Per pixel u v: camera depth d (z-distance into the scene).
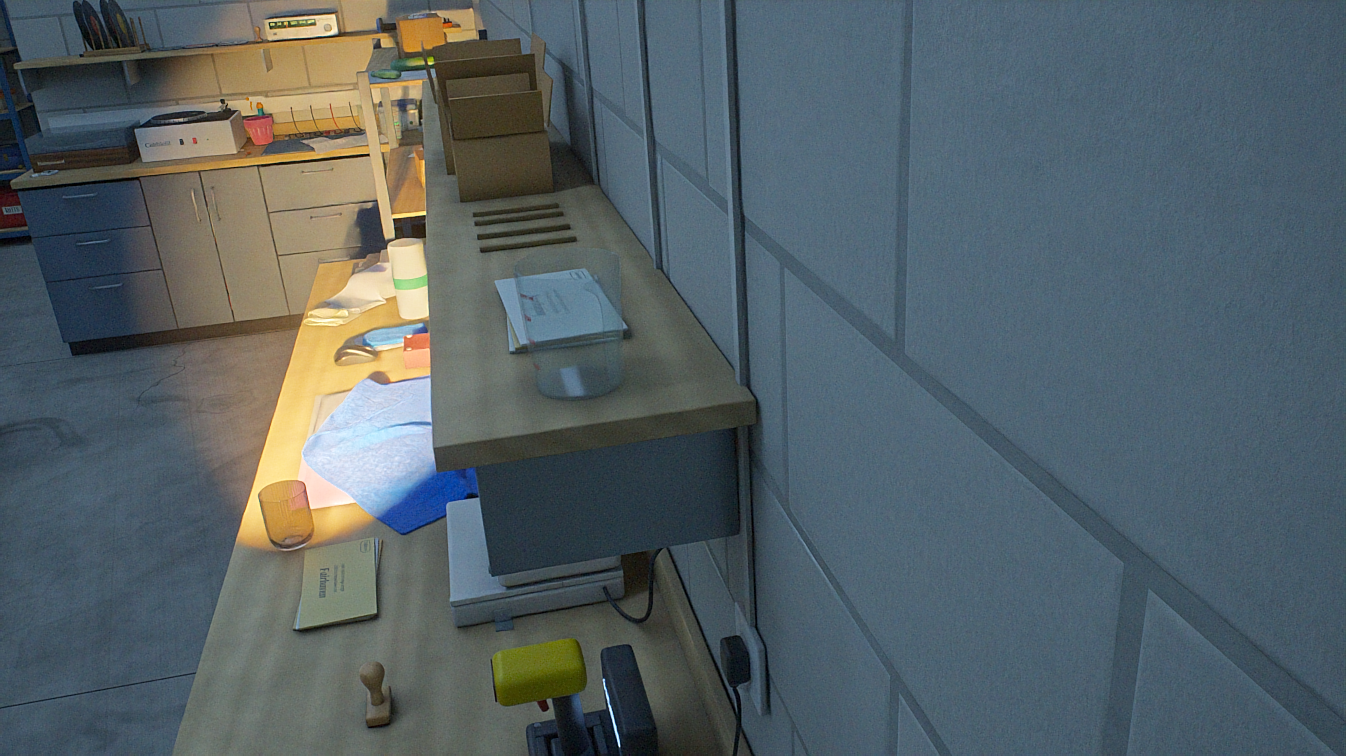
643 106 1.240
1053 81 0.422
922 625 0.643
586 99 1.717
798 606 0.913
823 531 0.814
